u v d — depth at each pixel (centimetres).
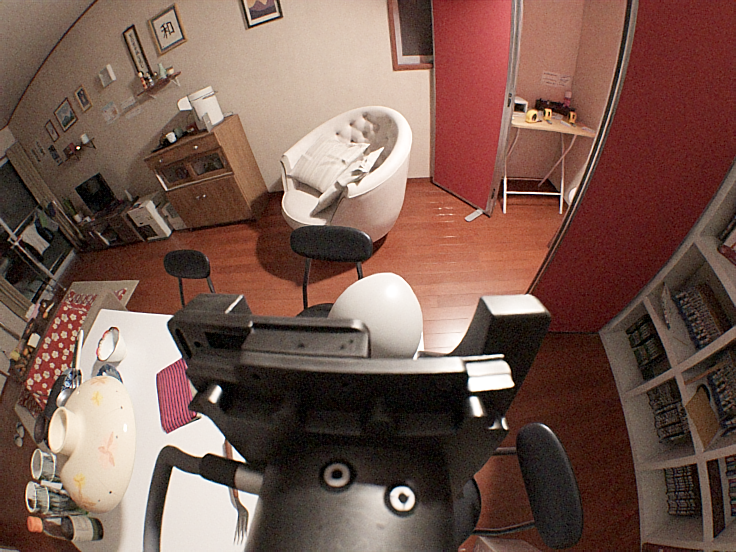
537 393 96.6
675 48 18.0
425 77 145.7
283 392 5.1
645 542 31.1
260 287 158.1
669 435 57.6
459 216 179.3
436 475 5.1
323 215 132.5
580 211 59.8
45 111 110.7
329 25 119.5
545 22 99.4
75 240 245.2
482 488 75.6
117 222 195.3
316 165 142.9
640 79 28.1
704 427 33.0
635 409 74.1
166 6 88.1
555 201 181.3
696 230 46.1
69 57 84.1
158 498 5.2
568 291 86.5
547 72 126.7
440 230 172.0
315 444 5.2
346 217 122.0
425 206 190.7
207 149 149.5
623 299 81.5
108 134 157.1
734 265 34.1
